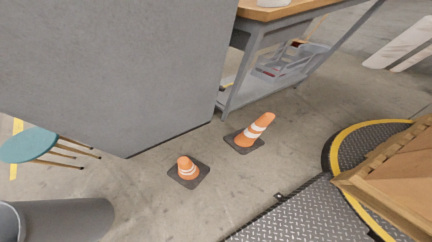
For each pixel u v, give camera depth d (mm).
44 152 693
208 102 911
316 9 569
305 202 776
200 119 1087
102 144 750
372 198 748
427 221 600
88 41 344
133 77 490
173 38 438
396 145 836
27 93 378
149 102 641
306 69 1437
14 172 1089
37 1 258
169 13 375
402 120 1056
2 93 352
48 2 265
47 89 393
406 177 568
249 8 480
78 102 472
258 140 1093
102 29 337
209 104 942
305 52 1182
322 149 1029
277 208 775
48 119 474
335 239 675
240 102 1134
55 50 329
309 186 822
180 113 861
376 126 1040
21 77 343
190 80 645
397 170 639
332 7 607
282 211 765
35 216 460
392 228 679
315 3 503
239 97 1172
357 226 695
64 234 514
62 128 534
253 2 524
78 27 314
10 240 608
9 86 347
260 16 467
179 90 669
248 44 591
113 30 349
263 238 710
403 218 688
